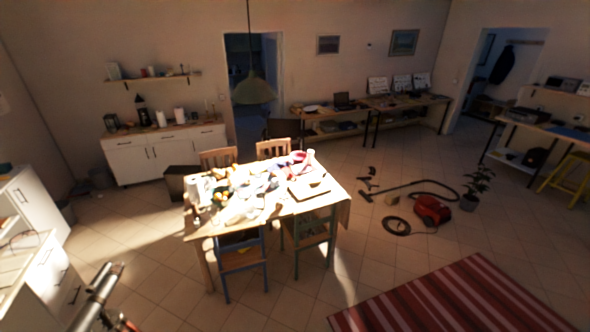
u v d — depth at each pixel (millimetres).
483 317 1959
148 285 2232
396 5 4193
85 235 2772
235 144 4312
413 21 4452
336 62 4281
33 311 1668
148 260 2470
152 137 3313
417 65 4944
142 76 3239
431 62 5037
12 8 2640
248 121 5965
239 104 7070
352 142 4868
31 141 2892
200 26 3324
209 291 2147
